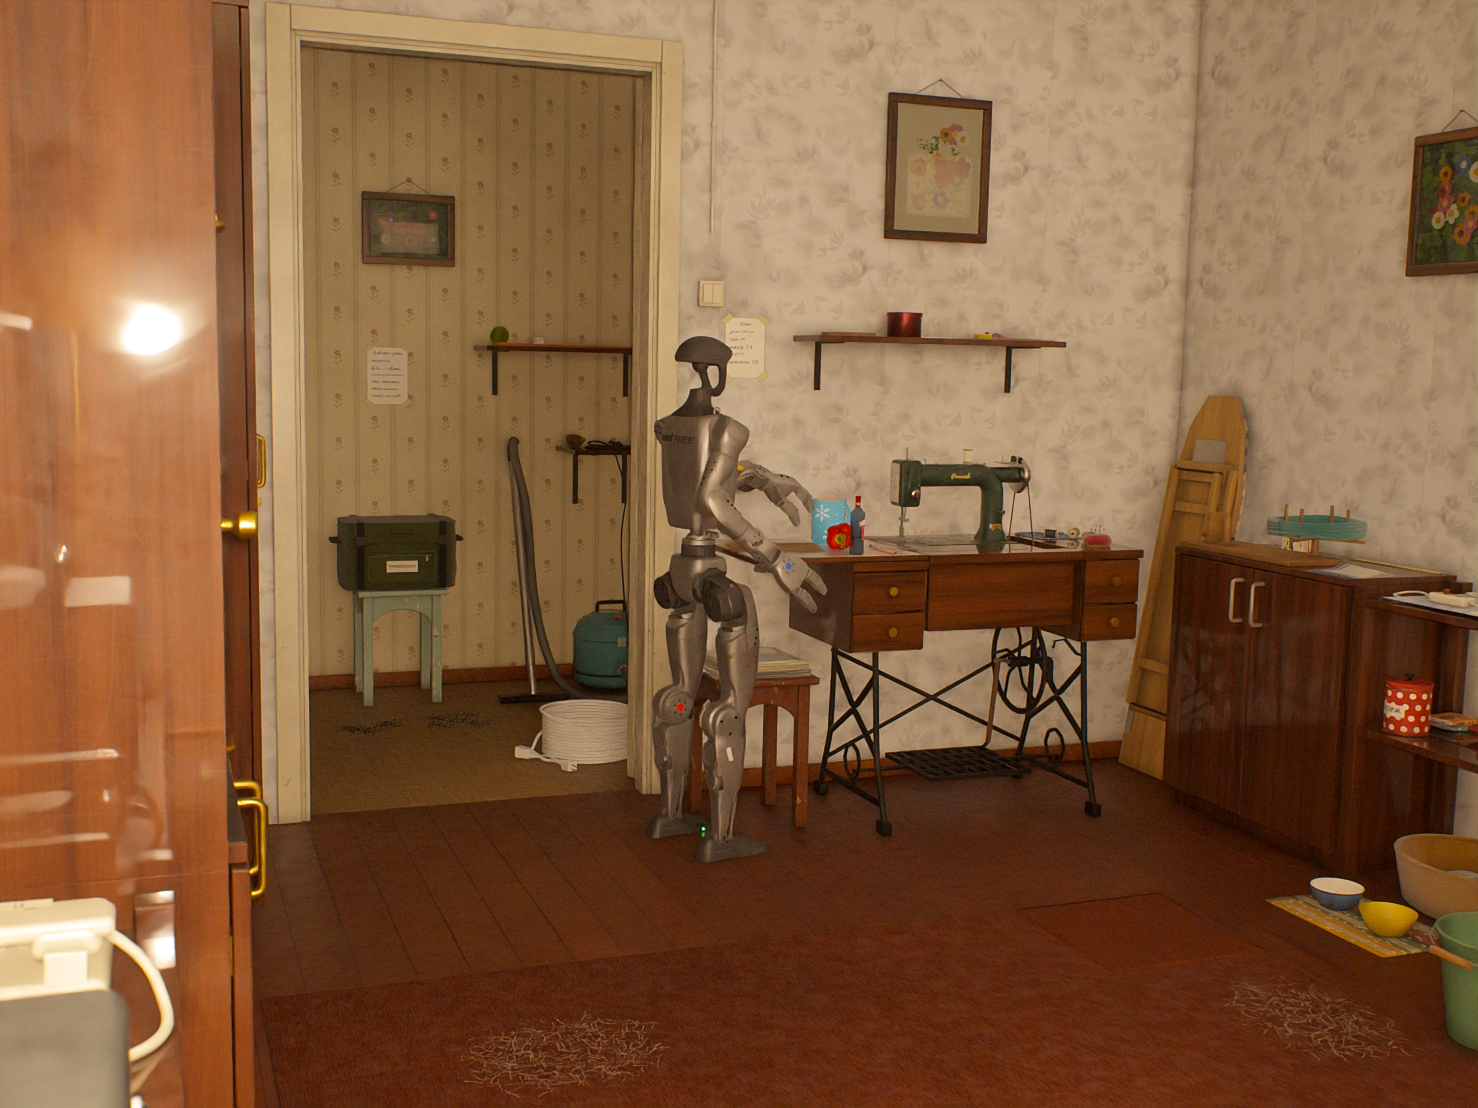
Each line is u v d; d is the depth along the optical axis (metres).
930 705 4.900
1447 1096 2.765
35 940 1.159
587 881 3.820
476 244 5.931
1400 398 4.195
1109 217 4.911
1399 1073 2.852
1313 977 3.297
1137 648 4.987
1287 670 4.090
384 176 5.783
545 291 6.046
